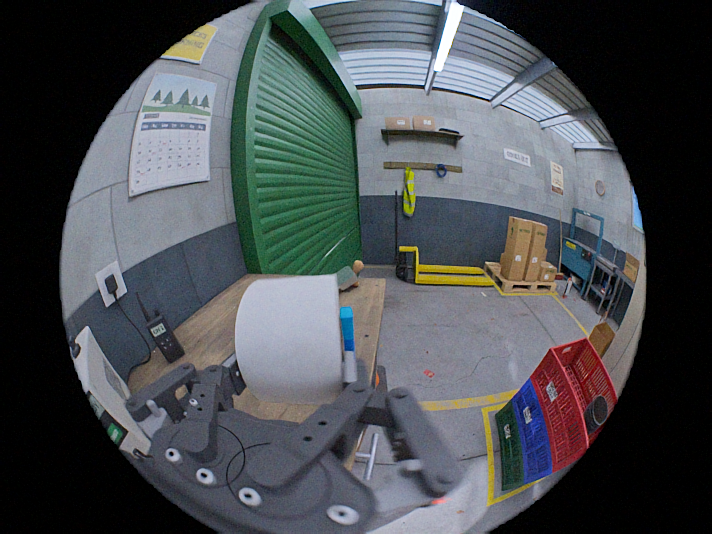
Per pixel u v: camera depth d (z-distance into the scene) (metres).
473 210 2.457
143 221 0.253
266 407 0.223
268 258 0.795
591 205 1.163
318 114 1.141
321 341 0.095
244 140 0.493
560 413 0.224
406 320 1.794
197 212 0.448
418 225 2.768
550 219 2.030
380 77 1.712
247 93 0.396
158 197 0.286
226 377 0.079
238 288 0.605
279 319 0.099
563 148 1.240
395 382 1.160
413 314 1.871
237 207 0.612
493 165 2.050
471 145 2.018
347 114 1.981
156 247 0.311
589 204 1.219
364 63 1.321
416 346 1.461
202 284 0.498
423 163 2.329
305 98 0.892
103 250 0.129
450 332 1.557
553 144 1.339
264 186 0.723
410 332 1.629
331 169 1.560
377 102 2.029
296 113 0.848
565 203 1.750
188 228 0.422
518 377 0.912
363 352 0.339
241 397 0.232
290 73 0.639
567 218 1.845
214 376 0.070
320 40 0.499
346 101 1.546
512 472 0.248
